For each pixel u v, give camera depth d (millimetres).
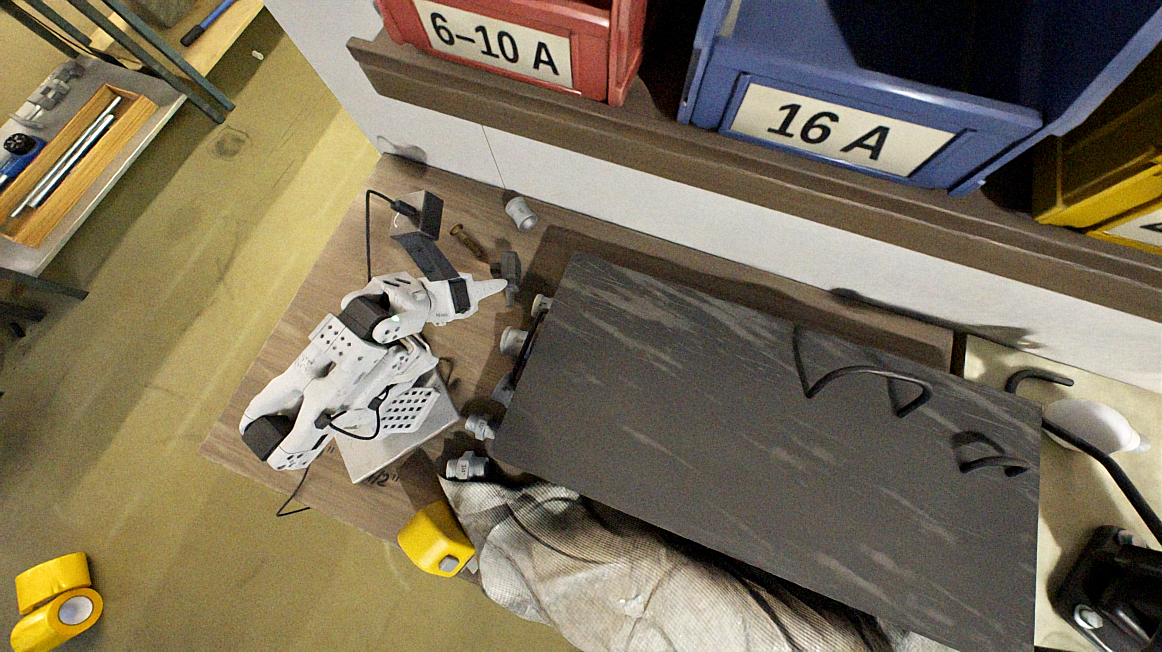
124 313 1522
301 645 1179
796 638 350
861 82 113
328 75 486
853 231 156
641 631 353
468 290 419
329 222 1616
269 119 1789
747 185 153
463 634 1175
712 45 119
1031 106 113
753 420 399
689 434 397
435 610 1195
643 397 410
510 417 409
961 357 493
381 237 564
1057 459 451
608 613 360
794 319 509
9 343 1499
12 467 1361
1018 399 400
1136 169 108
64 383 1445
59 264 1596
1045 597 412
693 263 537
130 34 1740
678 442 395
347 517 455
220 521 1289
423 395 466
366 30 393
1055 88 107
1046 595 412
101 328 1506
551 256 547
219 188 1684
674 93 160
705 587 362
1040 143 138
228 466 476
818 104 124
